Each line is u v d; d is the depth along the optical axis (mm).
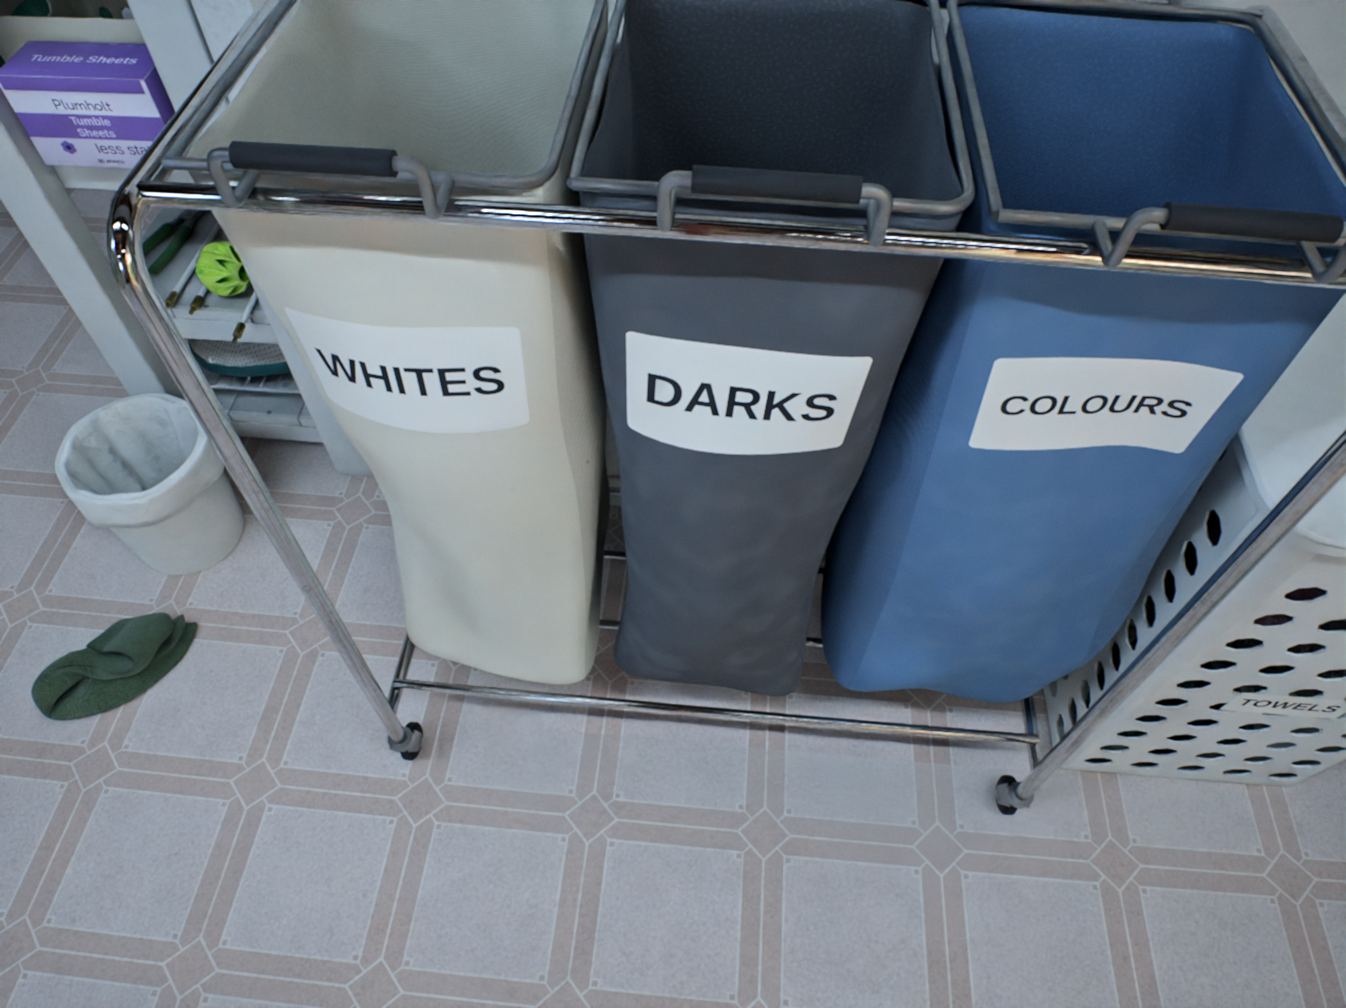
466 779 1188
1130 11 691
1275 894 1113
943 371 661
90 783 1175
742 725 1239
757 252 572
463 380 668
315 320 645
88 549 1392
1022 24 709
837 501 782
